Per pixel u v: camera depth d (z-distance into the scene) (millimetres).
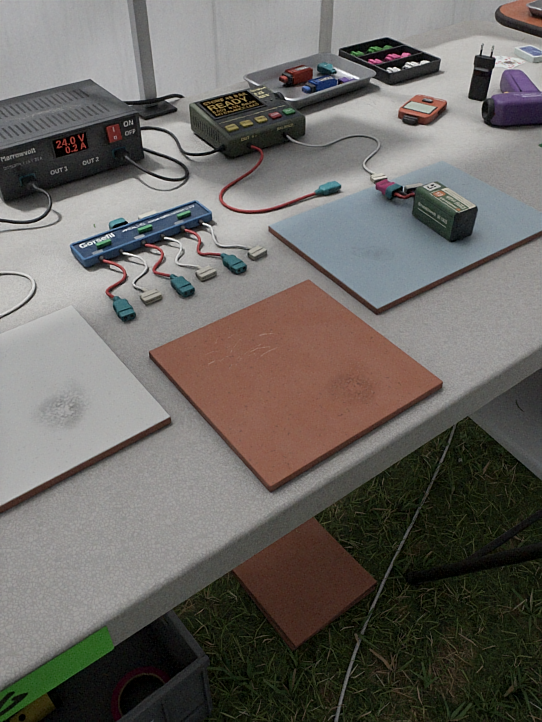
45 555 497
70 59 1046
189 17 1125
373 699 1126
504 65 1237
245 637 1203
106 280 748
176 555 497
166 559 494
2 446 561
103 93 953
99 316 702
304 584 1259
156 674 1125
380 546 1331
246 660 1173
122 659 1167
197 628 1215
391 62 1201
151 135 1020
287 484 544
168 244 801
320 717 1105
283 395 605
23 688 444
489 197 866
